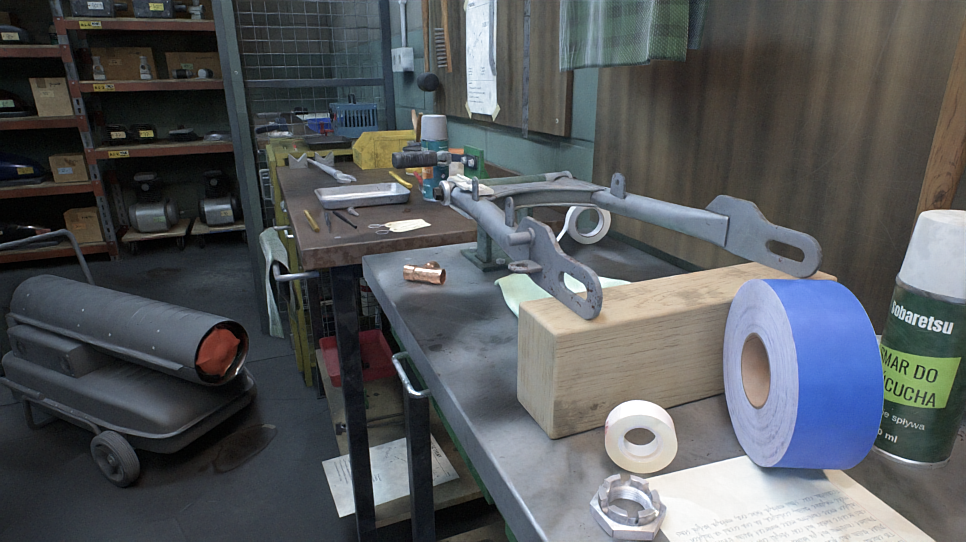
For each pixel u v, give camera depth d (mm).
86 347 1706
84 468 1692
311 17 4041
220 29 2132
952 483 409
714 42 731
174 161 3999
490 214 646
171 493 1589
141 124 3519
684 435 469
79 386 1656
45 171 3725
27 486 1616
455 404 520
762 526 373
